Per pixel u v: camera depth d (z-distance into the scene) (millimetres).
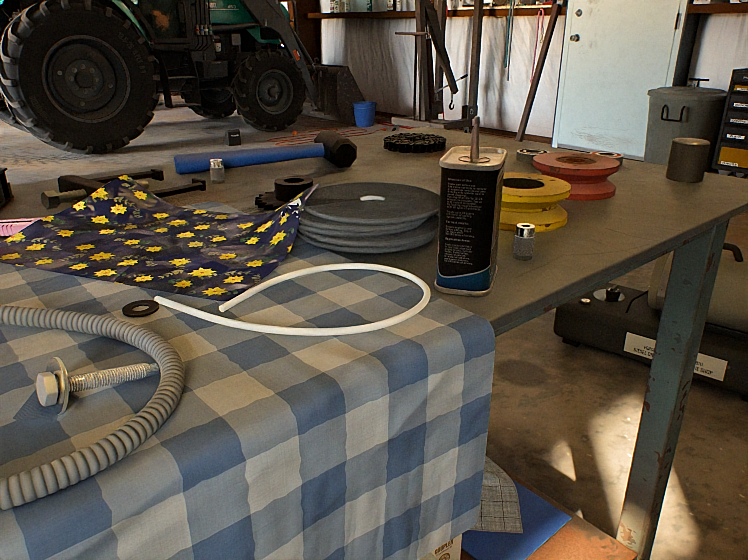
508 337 2230
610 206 740
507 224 649
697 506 1446
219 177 837
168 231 639
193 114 7819
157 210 704
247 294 482
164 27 5776
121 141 5418
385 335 426
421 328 435
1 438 320
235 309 466
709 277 878
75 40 5025
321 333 424
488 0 6102
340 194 650
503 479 1229
